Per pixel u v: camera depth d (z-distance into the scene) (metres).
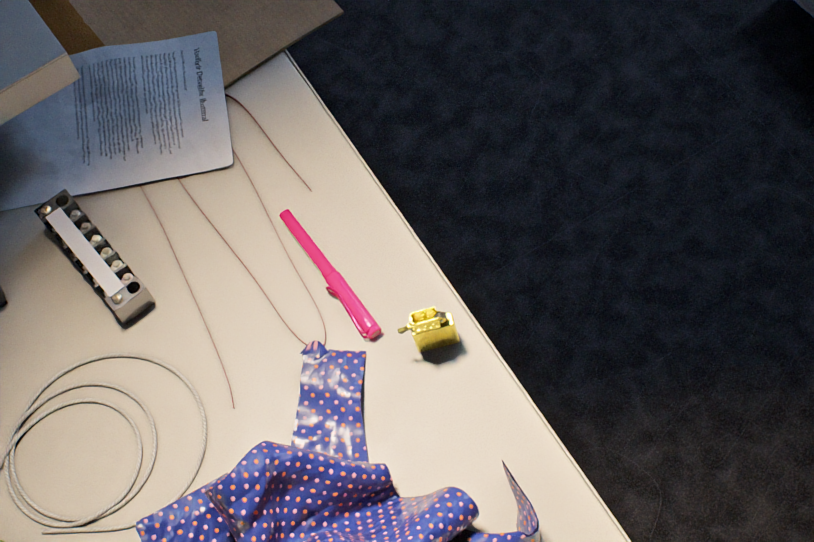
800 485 1.852
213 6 1.196
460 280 2.044
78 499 1.001
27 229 1.113
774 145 2.098
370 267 1.066
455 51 2.240
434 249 2.073
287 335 1.046
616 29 2.228
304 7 1.188
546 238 2.063
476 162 2.138
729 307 1.981
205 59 1.170
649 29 2.221
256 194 1.107
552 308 2.008
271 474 0.913
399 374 1.021
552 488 0.969
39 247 1.104
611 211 2.073
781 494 1.849
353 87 2.228
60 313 1.074
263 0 1.193
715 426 1.901
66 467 1.014
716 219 2.049
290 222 1.076
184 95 1.151
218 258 1.083
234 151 1.124
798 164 2.078
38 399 1.042
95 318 1.069
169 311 1.065
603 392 1.939
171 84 1.157
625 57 2.201
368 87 2.225
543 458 0.980
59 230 1.074
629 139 2.129
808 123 2.110
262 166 1.119
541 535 0.954
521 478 0.975
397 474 0.985
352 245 1.076
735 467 1.872
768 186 2.066
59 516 0.993
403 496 0.977
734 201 2.060
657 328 1.977
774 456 1.874
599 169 2.109
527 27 2.248
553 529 0.956
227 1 1.196
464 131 2.167
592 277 2.025
